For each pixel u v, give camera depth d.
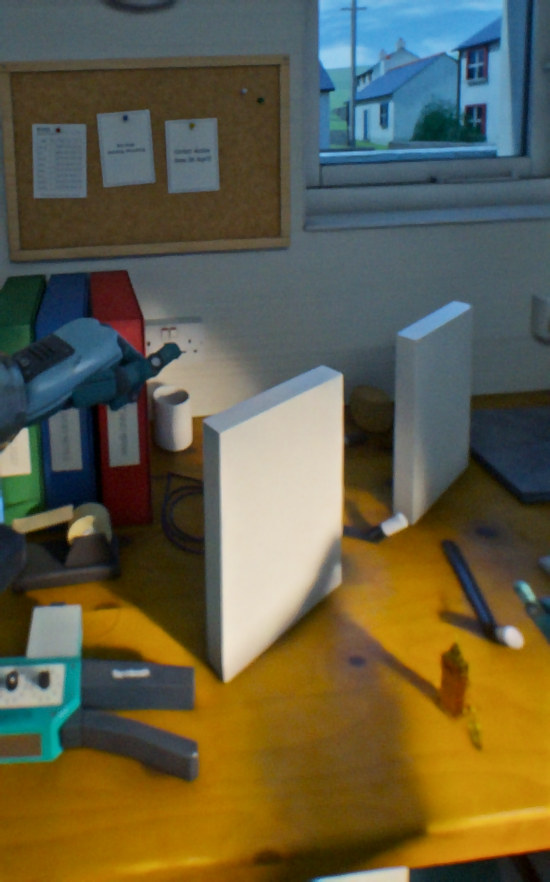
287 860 0.403
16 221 0.940
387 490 0.793
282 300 1.015
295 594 0.583
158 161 0.954
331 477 0.609
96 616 0.603
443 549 0.679
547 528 0.708
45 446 0.717
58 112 0.931
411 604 0.603
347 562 0.665
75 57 0.939
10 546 0.220
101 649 0.564
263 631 0.554
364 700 0.505
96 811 0.429
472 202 1.165
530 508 0.745
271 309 1.016
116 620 0.597
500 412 0.960
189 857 0.400
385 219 1.042
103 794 0.440
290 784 0.442
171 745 0.447
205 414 1.027
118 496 0.732
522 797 0.428
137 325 0.710
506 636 0.523
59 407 0.304
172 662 0.548
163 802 0.433
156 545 0.703
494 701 0.500
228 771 0.453
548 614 0.442
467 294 1.044
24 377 0.301
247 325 1.015
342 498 0.779
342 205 1.143
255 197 0.974
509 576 0.636
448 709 0.489
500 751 0.460
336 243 1.012
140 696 0.496
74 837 0.414
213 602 0.531
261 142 0.965
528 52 1.193
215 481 0.510
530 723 0.480
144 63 0.929
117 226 0.960
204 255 0.994
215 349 1.015
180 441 0.906
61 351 0.321
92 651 0.562
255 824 0.418
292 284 1.014
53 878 0.392
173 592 0.631
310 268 1.013
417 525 0.722
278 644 0.562
